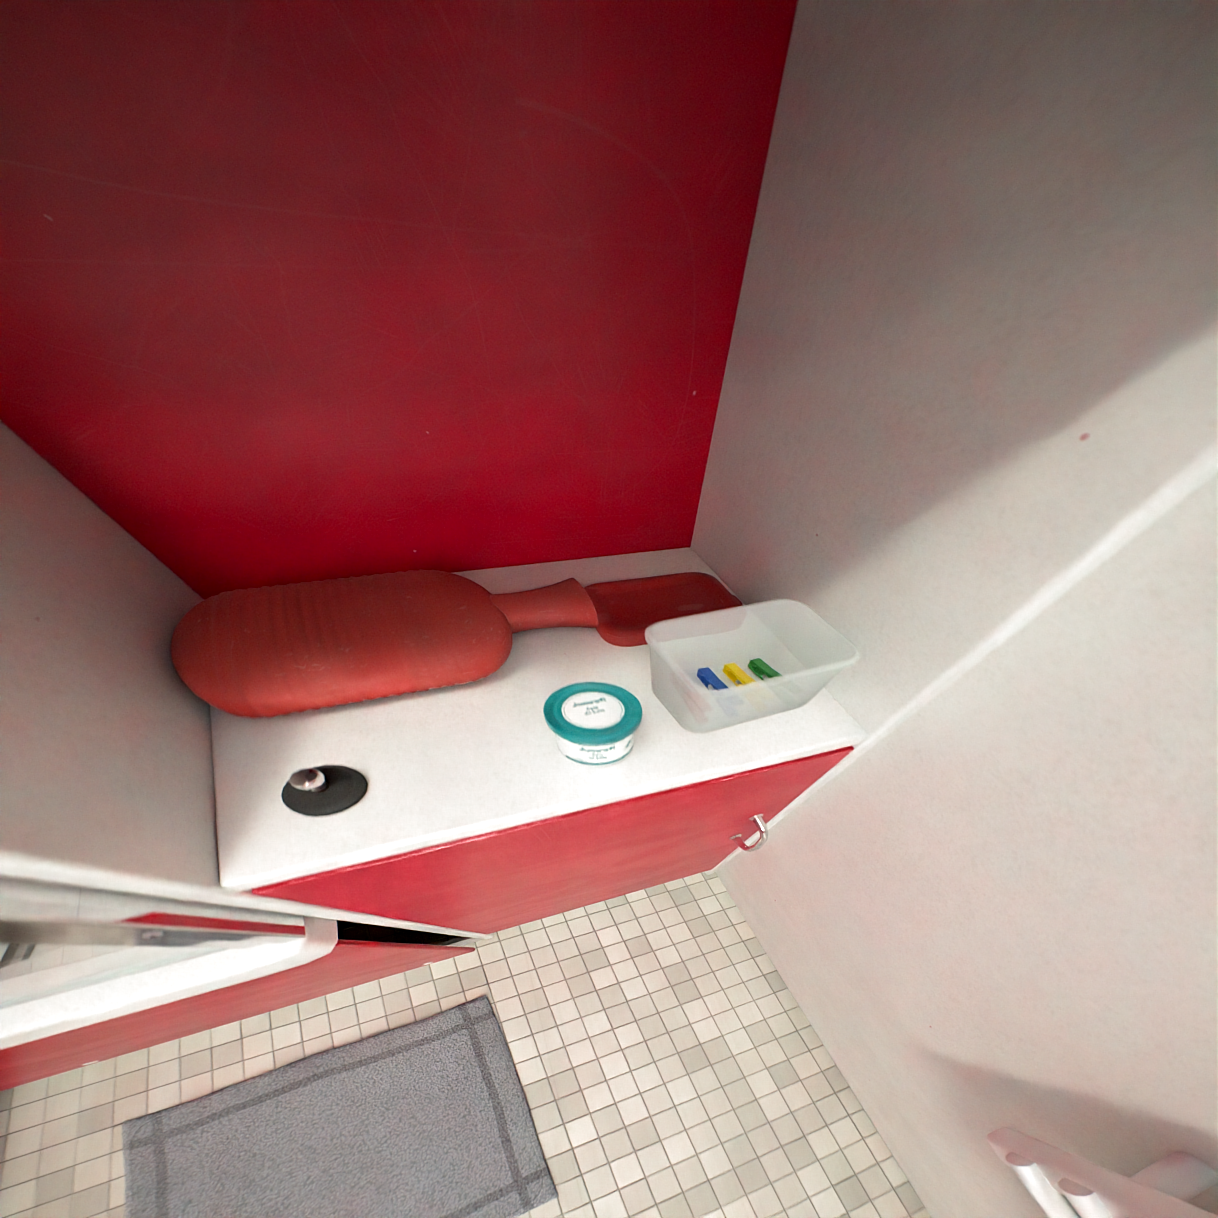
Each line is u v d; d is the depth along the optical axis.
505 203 0.240
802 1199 0.714
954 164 0.187
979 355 0.205
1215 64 0.130
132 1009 0.346
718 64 0.220
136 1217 0.638
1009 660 0.267
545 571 0.445
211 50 0.182
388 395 0.299
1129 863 0.254
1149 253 0.153
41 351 0.240
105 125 0.190
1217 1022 0.248
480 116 0.214
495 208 0.240
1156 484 0.173
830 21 0.203
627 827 0.404
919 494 0.254
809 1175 0.730
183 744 0.286
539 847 0.379
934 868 0.392
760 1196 0.712
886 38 0.189
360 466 0.331
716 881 0.987
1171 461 0.168
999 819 0.316
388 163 0.218
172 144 0.198
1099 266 0.164
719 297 0.302
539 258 0.262
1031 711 0.268
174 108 0.191
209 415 0.282
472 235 0.247
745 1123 0.760
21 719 0.196
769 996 0.870
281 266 0.237
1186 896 0.237
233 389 0.274
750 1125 0.759
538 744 0.332
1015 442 0.206
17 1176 0.657
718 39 0.214
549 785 0.314
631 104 0.223
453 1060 0.769
